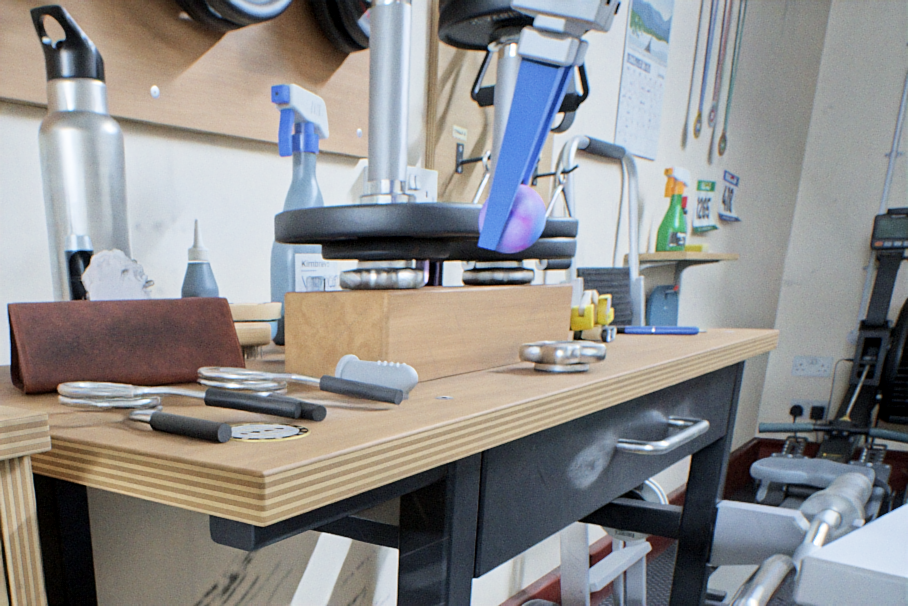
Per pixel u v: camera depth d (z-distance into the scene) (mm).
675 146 2201
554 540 2104
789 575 771
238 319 807
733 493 3526
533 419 517
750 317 3248
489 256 686
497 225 436
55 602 849
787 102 3014
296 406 430
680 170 2002
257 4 870
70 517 816
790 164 3245
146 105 877
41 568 388
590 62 1710
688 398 873
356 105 1140
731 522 1072
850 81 3250
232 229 1033
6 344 829
